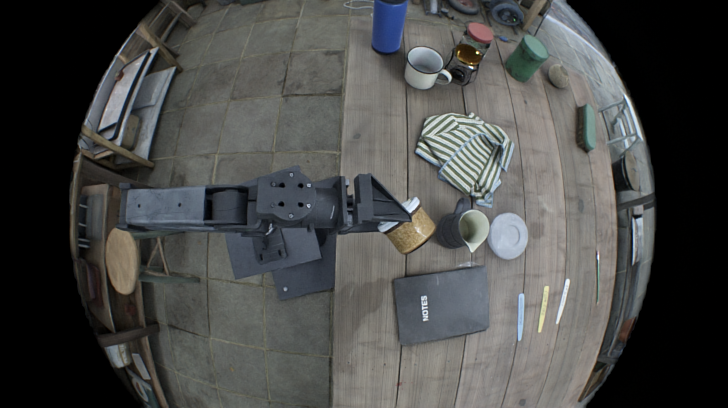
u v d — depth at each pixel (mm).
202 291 1354
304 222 407
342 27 1563
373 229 503
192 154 1452
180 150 1457
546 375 550
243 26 1580
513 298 581
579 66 1584
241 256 638
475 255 594
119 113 1006
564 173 620
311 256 639
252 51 1542
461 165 595
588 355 550
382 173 615
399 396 553
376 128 628
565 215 609
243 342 1324
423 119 633
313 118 1474
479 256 593
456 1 1535
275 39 1553
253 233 507
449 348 568
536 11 1278
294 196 326
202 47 1563
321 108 1482
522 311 574
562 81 601
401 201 608
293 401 1281
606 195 615
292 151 1450
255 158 1447
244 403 1269
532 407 535
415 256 594
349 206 402
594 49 1660
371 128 628
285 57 1531
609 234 599
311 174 1435
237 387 1284
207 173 1437
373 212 390
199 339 1318
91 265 816
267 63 1527
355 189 409
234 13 1607
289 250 640
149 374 1104
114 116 1005
